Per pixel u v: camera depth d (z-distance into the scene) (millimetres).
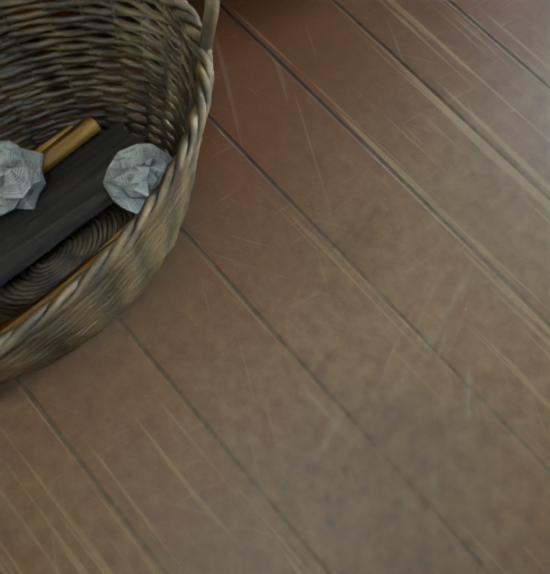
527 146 583
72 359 508
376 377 511
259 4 623
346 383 509
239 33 612
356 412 502
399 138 581
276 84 595
